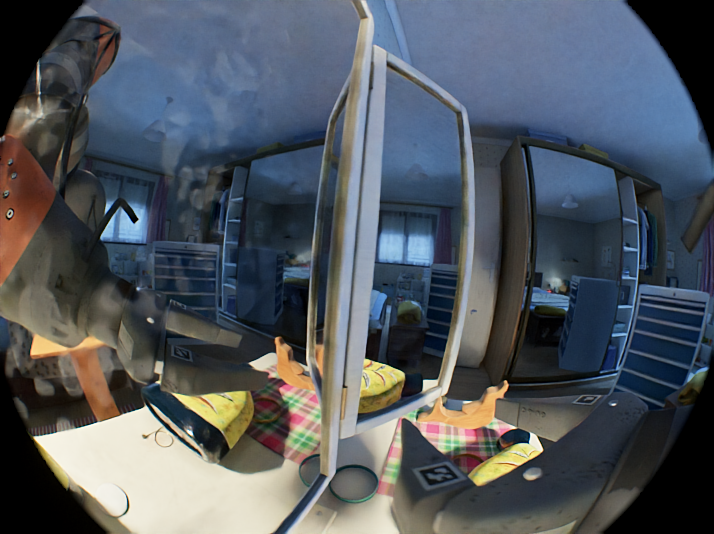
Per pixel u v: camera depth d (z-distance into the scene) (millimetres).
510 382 1238
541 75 721
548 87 788
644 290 450
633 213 787
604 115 622
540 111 1084
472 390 1350
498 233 1687
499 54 736
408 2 551
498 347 1504
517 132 1522
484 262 1739
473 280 1776
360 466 202
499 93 1112
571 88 649
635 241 784
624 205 921
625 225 931
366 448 248
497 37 605
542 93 881
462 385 1446
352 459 222
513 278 1447
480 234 1758
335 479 180
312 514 109
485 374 1574
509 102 1164
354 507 132
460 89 1228
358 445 254
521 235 1336
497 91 1099
